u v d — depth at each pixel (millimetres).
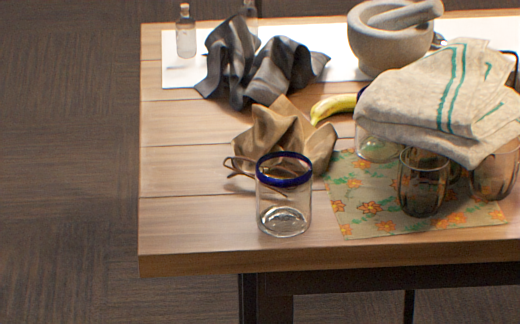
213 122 2296
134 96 4266
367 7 2412
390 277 2098
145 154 2216
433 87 2088
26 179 3882
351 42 2375
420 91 2079
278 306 2175
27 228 3679
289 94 2369
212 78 2375
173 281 3469
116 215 3721
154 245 2005
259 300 2166
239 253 1993
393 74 2125
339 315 3339
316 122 2272
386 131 2060
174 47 2517
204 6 4786
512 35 2526
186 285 3454
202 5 4793
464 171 2150
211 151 2219
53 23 4702
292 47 2319
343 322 3317
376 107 2057
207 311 3364
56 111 4199
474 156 1985
